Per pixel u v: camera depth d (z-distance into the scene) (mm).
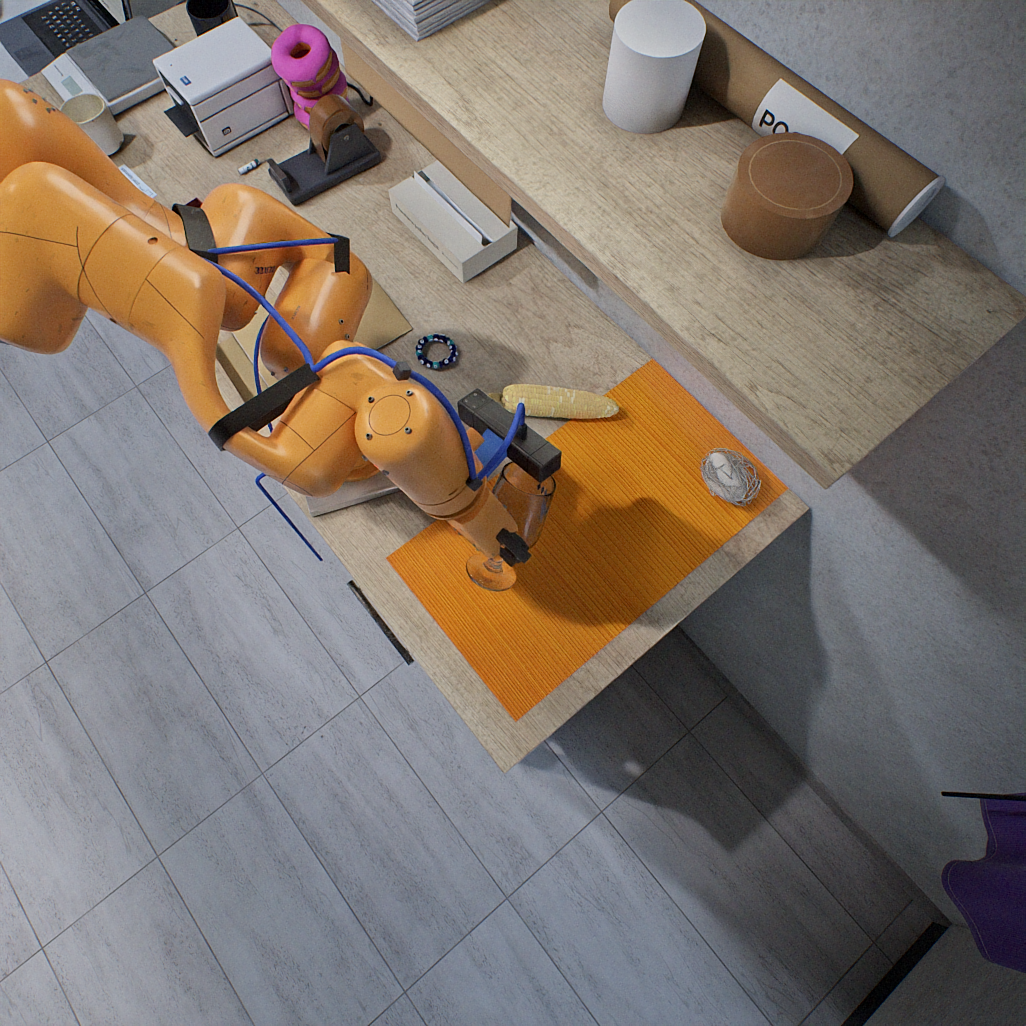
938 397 717
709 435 1049
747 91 615
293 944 1602
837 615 1137
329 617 1873
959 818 1226
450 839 1677
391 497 1020
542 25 703
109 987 1576
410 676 1816
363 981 1574
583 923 1610
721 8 646
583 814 1693
